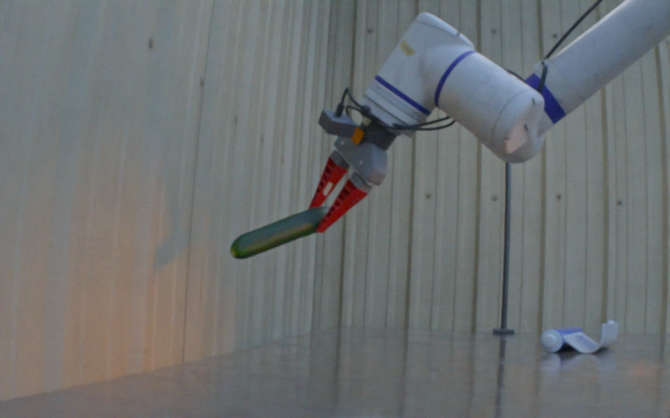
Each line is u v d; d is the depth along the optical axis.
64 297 0.696
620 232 2.204
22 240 0.634
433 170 2.314
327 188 1.041
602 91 2.272
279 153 1.798
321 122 0.965
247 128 1.419
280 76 1.762
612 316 2.153
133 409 0.463
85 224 0.778
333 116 0.953
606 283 2.173
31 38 0.632
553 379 0.777
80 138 0.723
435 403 0.589
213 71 1.196
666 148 2.203
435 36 0.919
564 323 2.184
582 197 2.237
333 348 1.153
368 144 0.976
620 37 0.938
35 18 0.635
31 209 0.650
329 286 2.303
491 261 2.247
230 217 1.382
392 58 0.954
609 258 2.179
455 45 0.921
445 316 2.241
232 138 1.377
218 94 1.214
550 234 2.216
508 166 1.955
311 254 2.285
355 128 0.958
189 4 1.076
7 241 0.612
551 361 1.014
